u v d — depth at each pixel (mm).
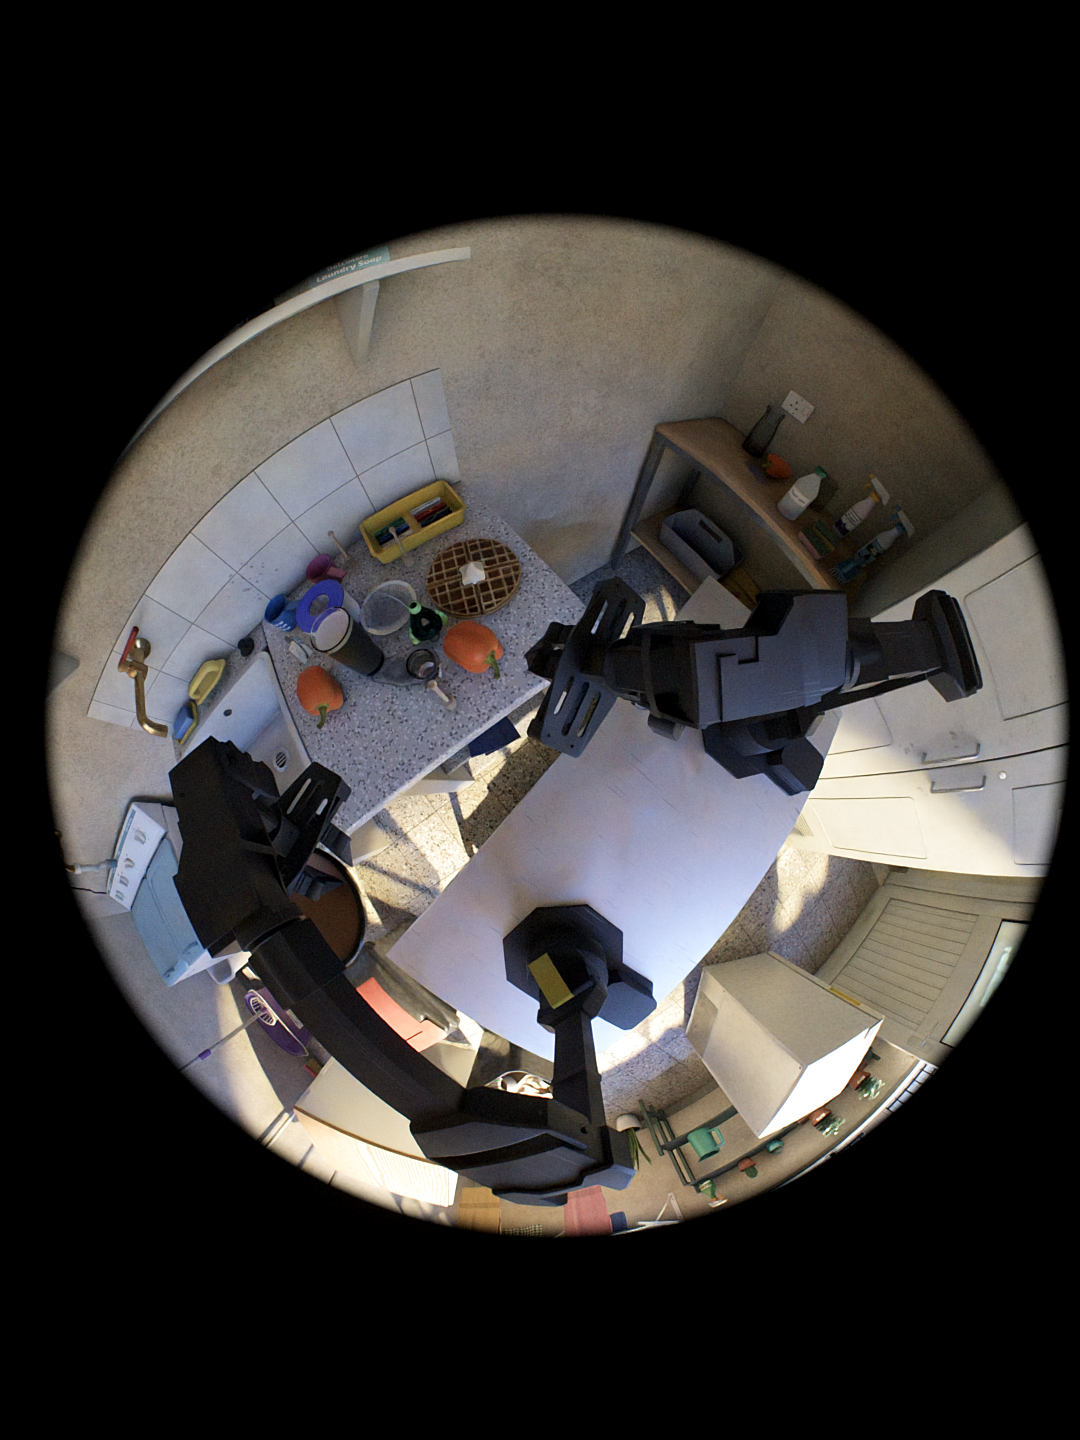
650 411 669
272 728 668
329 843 239
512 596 547
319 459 336
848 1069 370
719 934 496
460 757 924
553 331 319
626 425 697
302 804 223
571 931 466
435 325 220
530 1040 437
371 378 262
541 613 553
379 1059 85
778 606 157
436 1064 904
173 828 493
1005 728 214
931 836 502
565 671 245
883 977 782
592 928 481
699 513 1057
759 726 484
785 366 415
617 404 599
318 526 457
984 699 262
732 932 1274
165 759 465
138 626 229
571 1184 51
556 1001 339
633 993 421
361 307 91
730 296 223
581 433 660
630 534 1273
